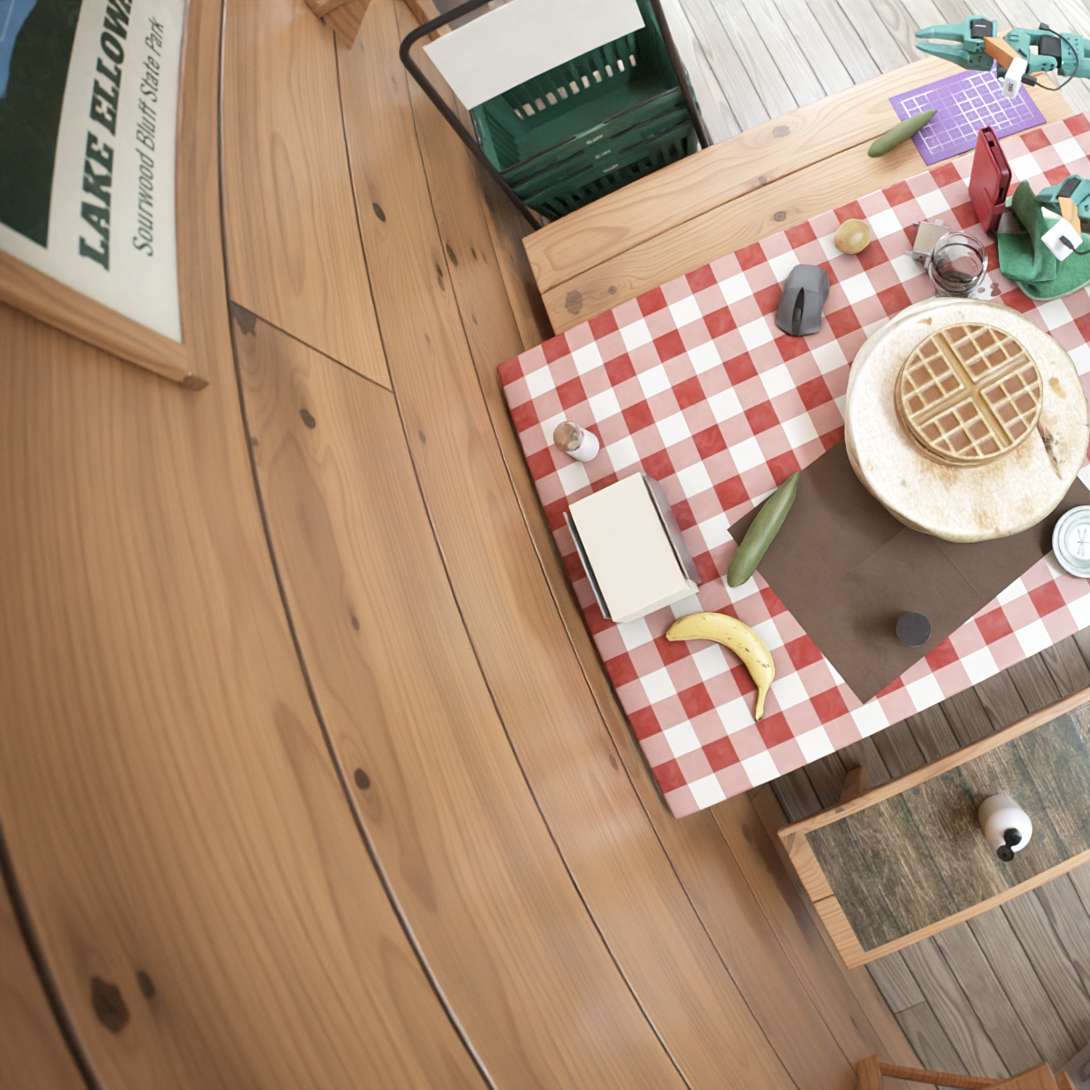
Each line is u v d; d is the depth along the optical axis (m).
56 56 0.322
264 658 0.424
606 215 1.524
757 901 1.190
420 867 0.479
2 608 0.226
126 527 0.337
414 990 0.395
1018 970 1.619
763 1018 0.924
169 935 0.243
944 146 1.567
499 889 0.561
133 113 0.412
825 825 1.279
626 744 1.022
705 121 2.085
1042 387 1.000
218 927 0.276
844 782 1.717
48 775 0.218
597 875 0.741
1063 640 1.798
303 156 0.734
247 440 0.495
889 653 1.068
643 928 0.768
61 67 0.328
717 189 1.540
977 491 1.007
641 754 1.057
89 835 0.226
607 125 1.465
